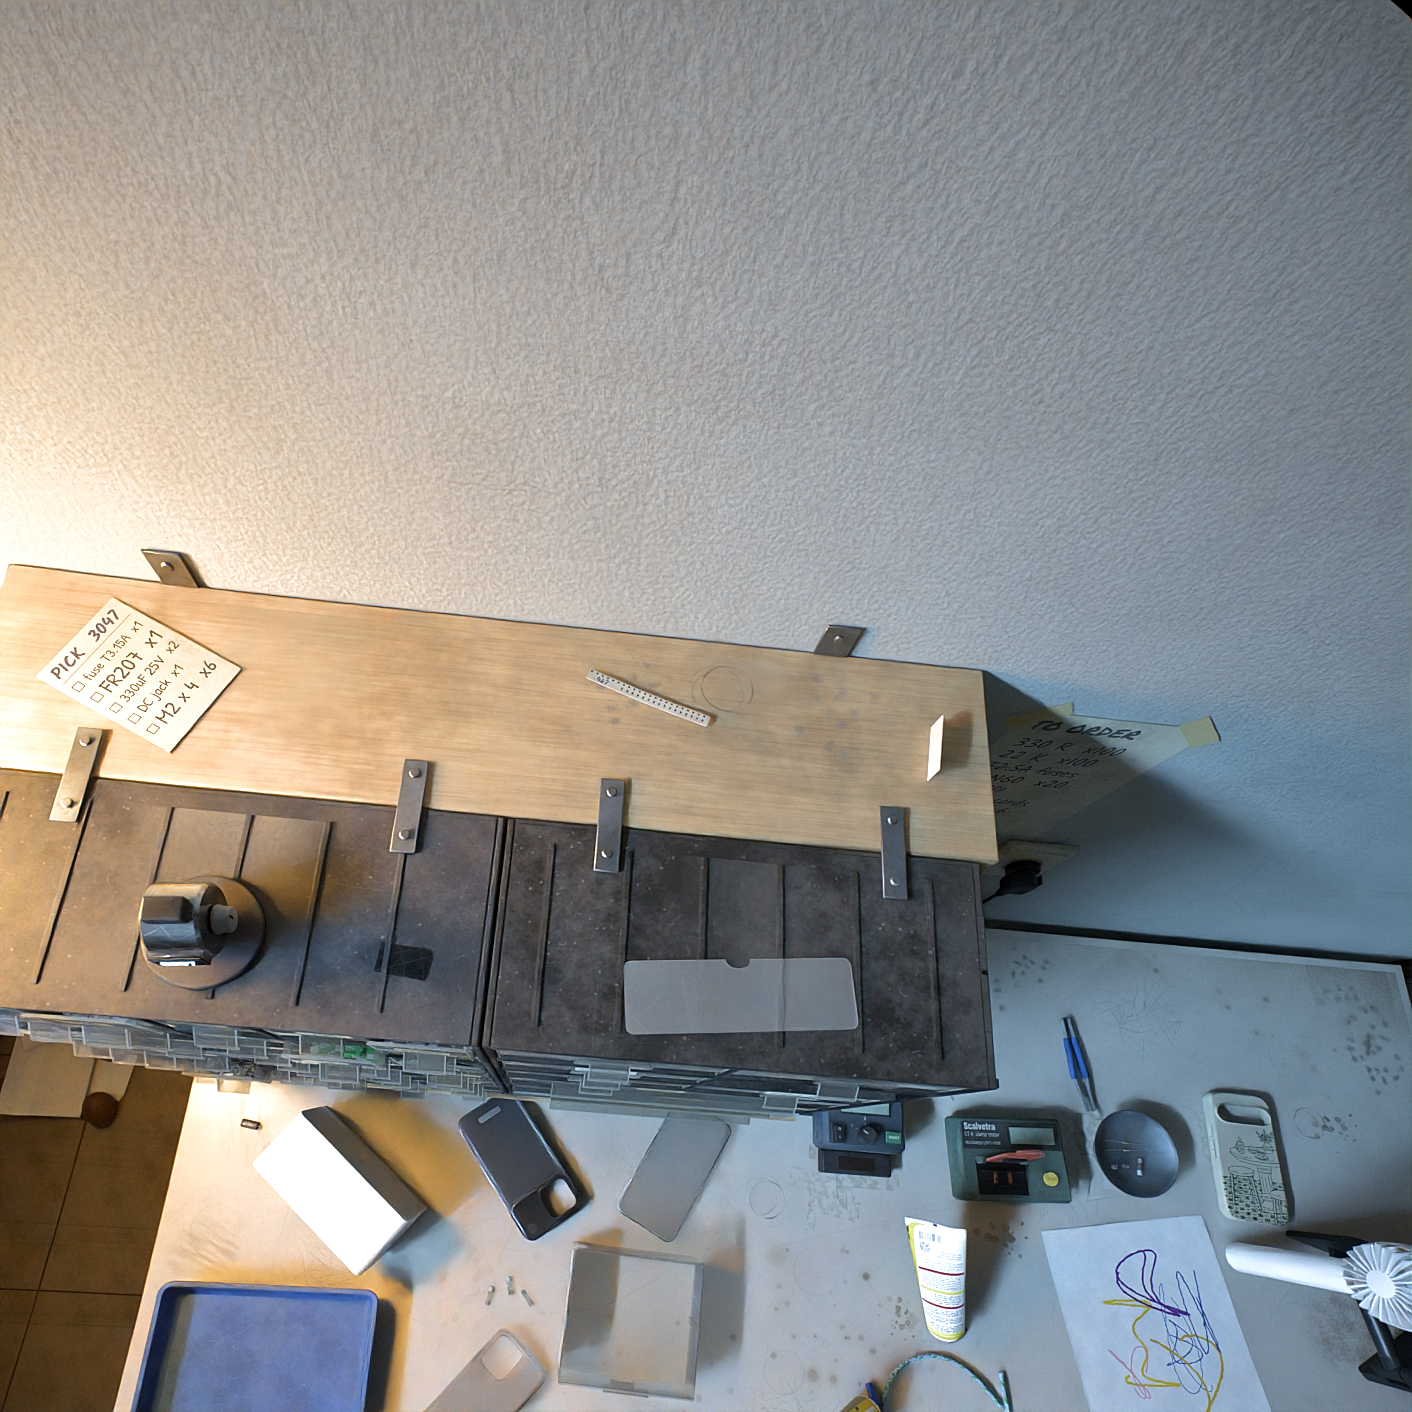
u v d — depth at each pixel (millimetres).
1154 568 448
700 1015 456
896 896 484
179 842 468
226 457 422
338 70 271
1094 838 791
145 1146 1588
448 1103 925
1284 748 614
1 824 464
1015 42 253
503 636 525
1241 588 459
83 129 294
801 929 476
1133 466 387
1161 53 254
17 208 321
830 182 288
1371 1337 879
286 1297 851
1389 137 270
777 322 333
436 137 285
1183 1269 921
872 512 422
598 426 385
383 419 391
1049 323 328
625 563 472
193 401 392
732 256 311
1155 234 298
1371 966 1052
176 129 291
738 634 528
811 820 498
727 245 308
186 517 466
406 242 316
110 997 438
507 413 382
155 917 398
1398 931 989
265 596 522
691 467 403
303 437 405
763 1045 454
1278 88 260
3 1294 1499
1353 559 436
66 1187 1558
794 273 315
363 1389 807
